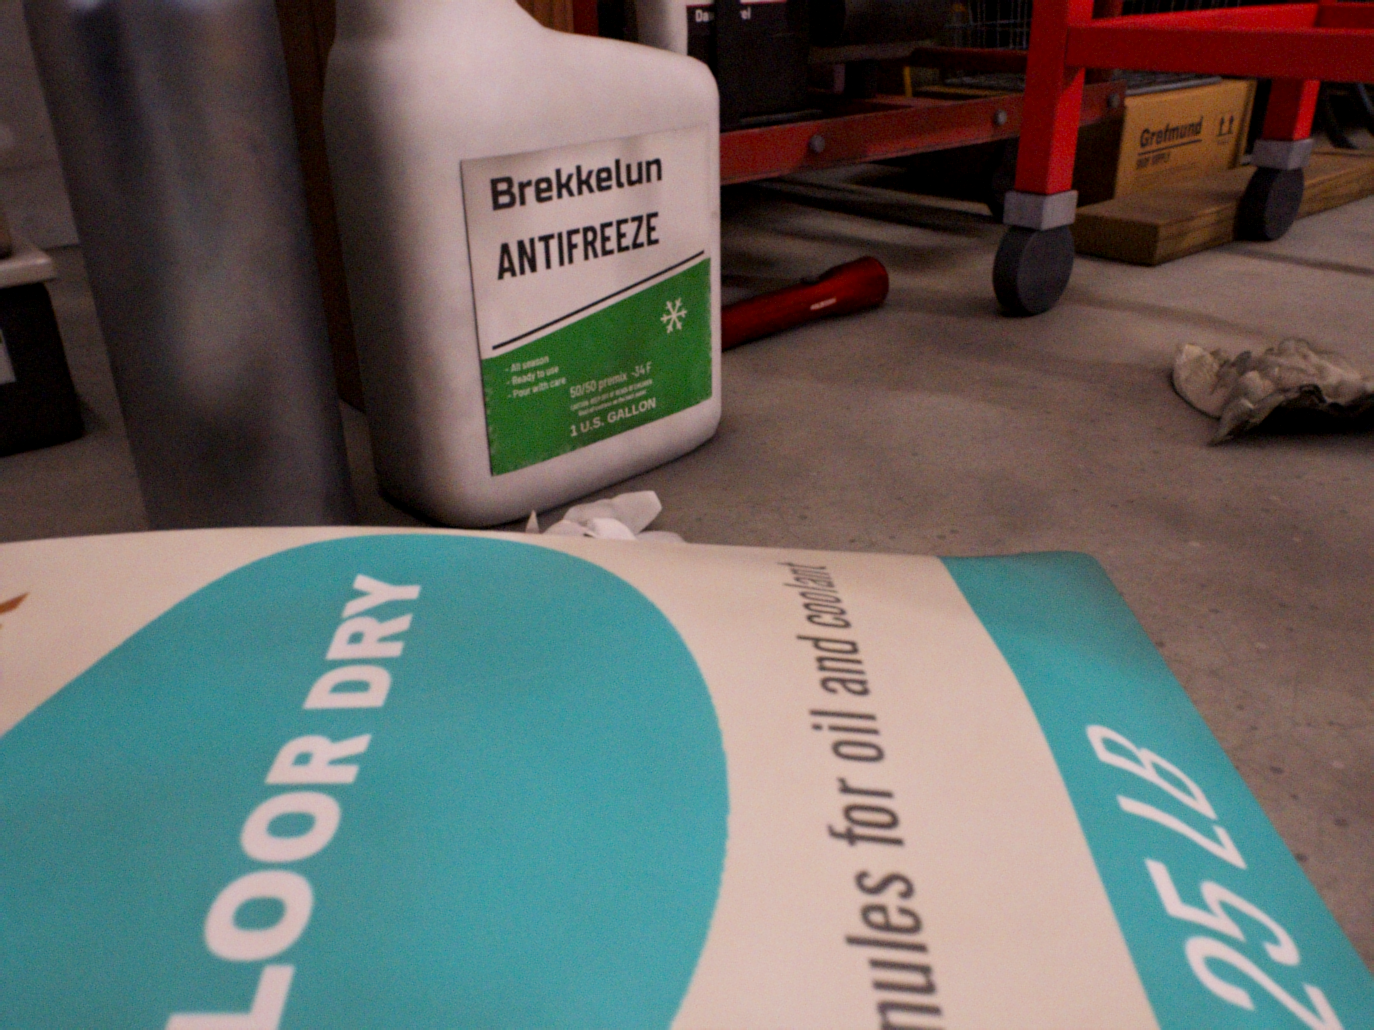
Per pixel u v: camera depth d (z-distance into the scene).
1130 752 0.301
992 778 0.271
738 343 0.803
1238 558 0.512
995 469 0.607
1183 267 0.988
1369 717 0.404
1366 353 0.767
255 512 0.495
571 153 0.510
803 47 0.864
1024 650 0.335
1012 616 0.361
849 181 1.411
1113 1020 0.222
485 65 0.474
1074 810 0.269
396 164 0.475
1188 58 0.715
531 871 0.232
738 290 0.951
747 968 0.218
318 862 0.231
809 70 1.672
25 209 1.135
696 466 0.619
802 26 0.856
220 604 0.322
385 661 0.295
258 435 0.484
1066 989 0.225
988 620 0.351
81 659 0.306
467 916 0.222
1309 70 0.663
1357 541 0.524
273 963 0.212
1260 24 0.929
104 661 0.304
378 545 0.345
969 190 1.311
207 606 0.321
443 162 0.473
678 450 0.620
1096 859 0.257
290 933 0.218
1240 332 0.816
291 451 0.495
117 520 0.573
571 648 0.298
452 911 0.223
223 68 0.429
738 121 0.841
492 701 0.280
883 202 1.284
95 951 0.214
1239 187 1.114
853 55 1.071
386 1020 0.204
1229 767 0.322
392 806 0.245
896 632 0.321
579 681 0.287
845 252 1.067
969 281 0.961
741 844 0.243
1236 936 0.253
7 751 0.268
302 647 0.302
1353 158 1.254
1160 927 0.246
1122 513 0.556
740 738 0.271
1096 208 1.037
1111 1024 0.221
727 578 0.338
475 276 0.497
